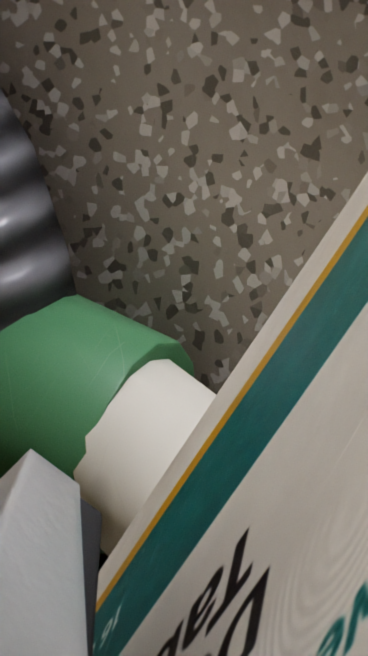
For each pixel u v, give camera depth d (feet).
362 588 0.222
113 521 1.199
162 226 1.331
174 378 1.236
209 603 0.288
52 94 1.339
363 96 1.255
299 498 0.269
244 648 0.257
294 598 0.247
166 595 0.319
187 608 0.300
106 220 1.346
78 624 0.280
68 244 1.362
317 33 1.257
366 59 1.248
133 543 0.372
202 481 0.339
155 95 1.310
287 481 0.281
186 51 1.294
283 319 0.346
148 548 0.354
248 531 0.288
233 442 0.331
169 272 1.337
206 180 1.311
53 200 1.358
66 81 1.332
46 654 0.269
